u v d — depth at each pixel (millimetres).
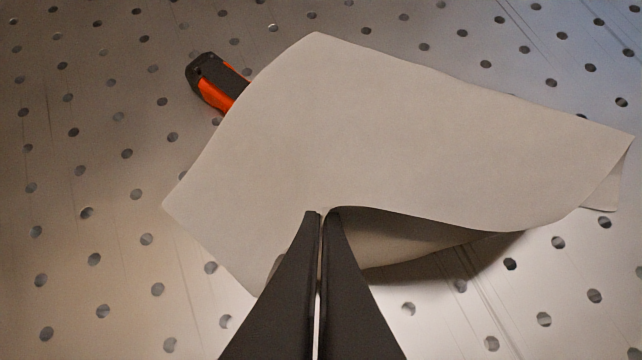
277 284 80
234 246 183
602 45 223
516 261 176
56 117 220
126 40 241
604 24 229
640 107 205
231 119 190
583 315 166
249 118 187
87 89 227
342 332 66
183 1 253
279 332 65
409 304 177
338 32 236
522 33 229
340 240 102
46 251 188
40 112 222
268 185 183
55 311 176
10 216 197
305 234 105
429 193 167
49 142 213
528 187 153
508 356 161
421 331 166
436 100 182
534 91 212
